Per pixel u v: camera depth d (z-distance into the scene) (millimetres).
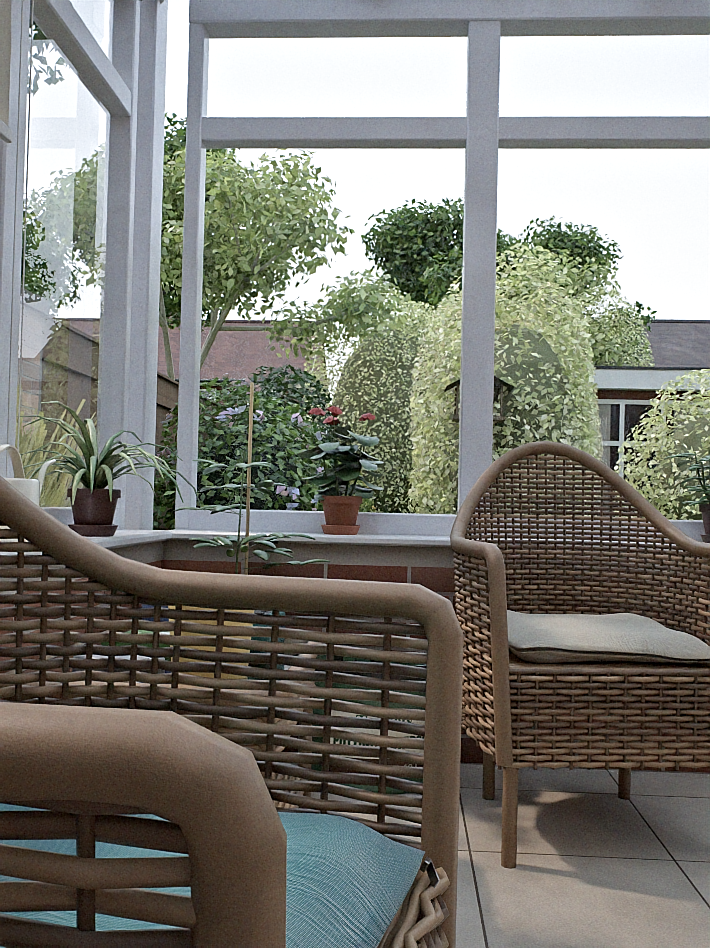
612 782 2253
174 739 293
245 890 284
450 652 781
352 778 809
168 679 870
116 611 881
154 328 2631
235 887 285
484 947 1397
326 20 2565
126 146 2437
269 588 839
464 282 2529
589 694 1714
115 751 289
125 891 305
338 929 549
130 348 2559
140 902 302
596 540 2447
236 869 285
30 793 292
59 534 867
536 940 1423
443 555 2402
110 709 310
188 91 2589
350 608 816
